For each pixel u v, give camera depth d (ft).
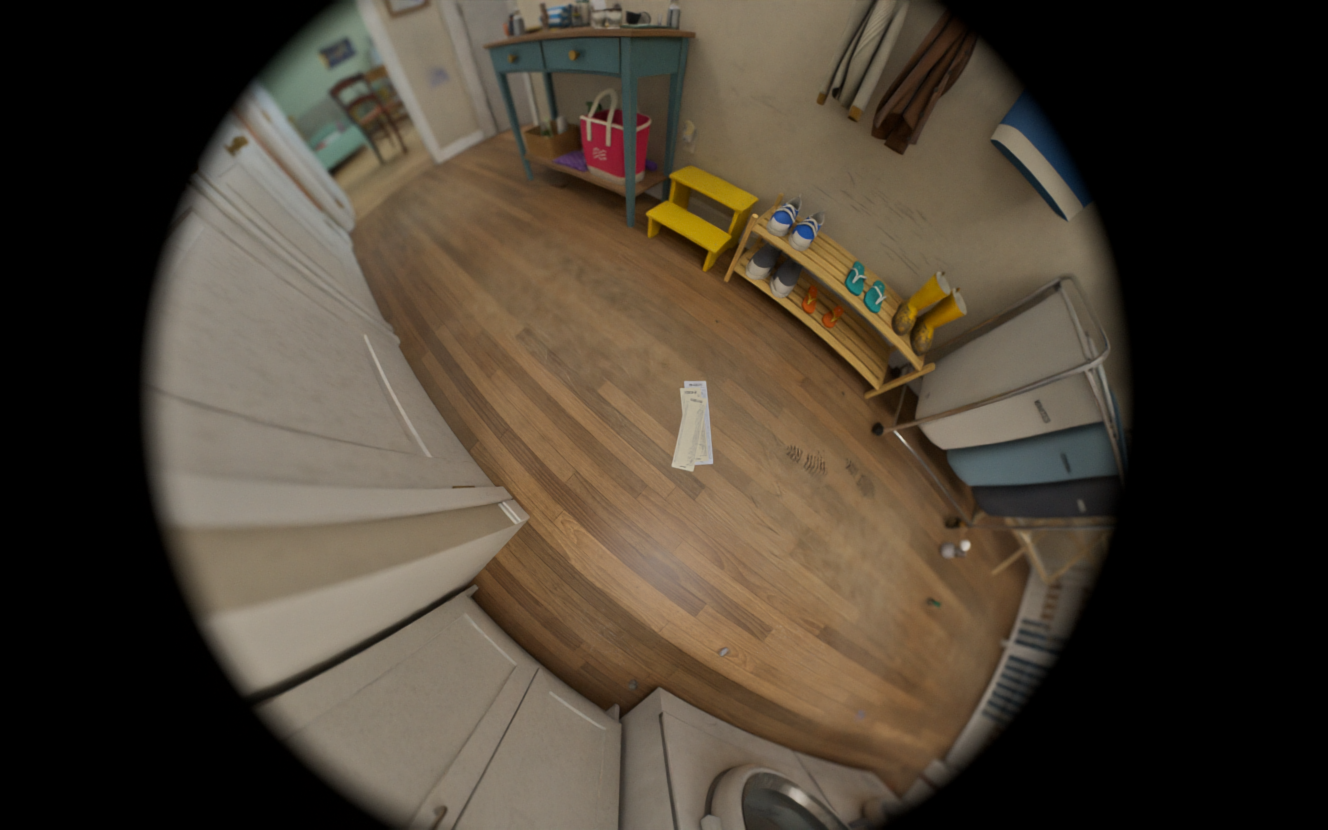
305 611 0.364
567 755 0.944
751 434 2.688
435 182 4.329
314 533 0.529
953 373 1.818
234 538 0.239
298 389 0.852
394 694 0.661
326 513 0.606
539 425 2.668
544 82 2.688
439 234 3.647
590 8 1.377
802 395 2.839
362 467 1.017
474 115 4.330
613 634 2.035
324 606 0.444
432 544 1.083
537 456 2.570
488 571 2.179
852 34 0.667
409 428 1.823
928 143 1.032
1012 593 1.676
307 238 1.822
